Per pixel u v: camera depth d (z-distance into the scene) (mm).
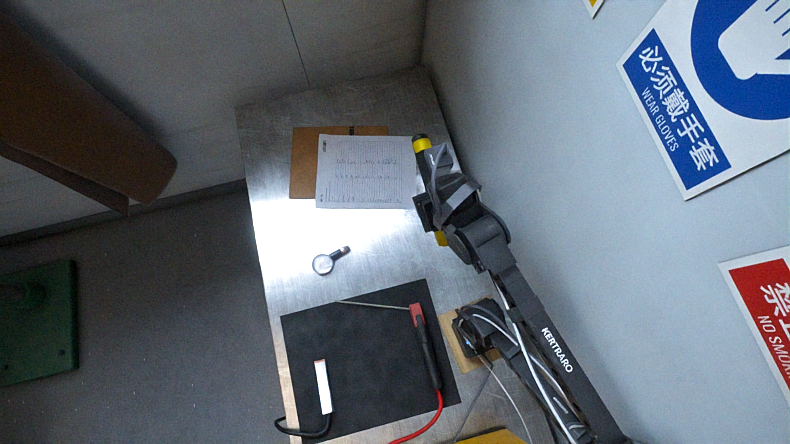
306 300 1066
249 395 1706
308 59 1266
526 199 825
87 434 1671
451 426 972
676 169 427
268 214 1138
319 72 1335
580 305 711
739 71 337
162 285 1849
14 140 924
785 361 360
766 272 357
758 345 386
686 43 379
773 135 323
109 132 1114
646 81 437
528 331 600
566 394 581
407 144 1194
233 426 1672
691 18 368
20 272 1831
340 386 999
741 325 399
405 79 1262
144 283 1853
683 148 411
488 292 1065
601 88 516
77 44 1012
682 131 408
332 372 1009
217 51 1145
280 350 1030
